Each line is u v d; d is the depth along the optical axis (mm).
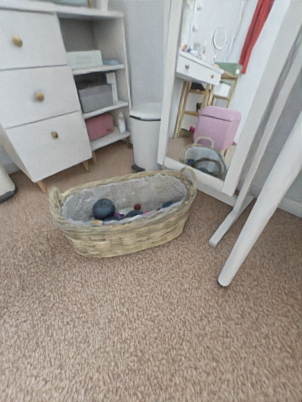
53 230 848
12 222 890
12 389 468
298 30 434
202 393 455
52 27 733
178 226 766
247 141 597
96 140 1292
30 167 901
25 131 818
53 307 603
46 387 468
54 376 482
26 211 946
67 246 781
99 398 451
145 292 635
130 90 1250
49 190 1076
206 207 948
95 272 692
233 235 811
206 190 903
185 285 651
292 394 455
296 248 756
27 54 714
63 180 1150
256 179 953
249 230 437
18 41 662
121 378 475
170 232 739
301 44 452
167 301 612
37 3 671
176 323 563
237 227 845
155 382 469
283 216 891
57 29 746
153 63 1028
